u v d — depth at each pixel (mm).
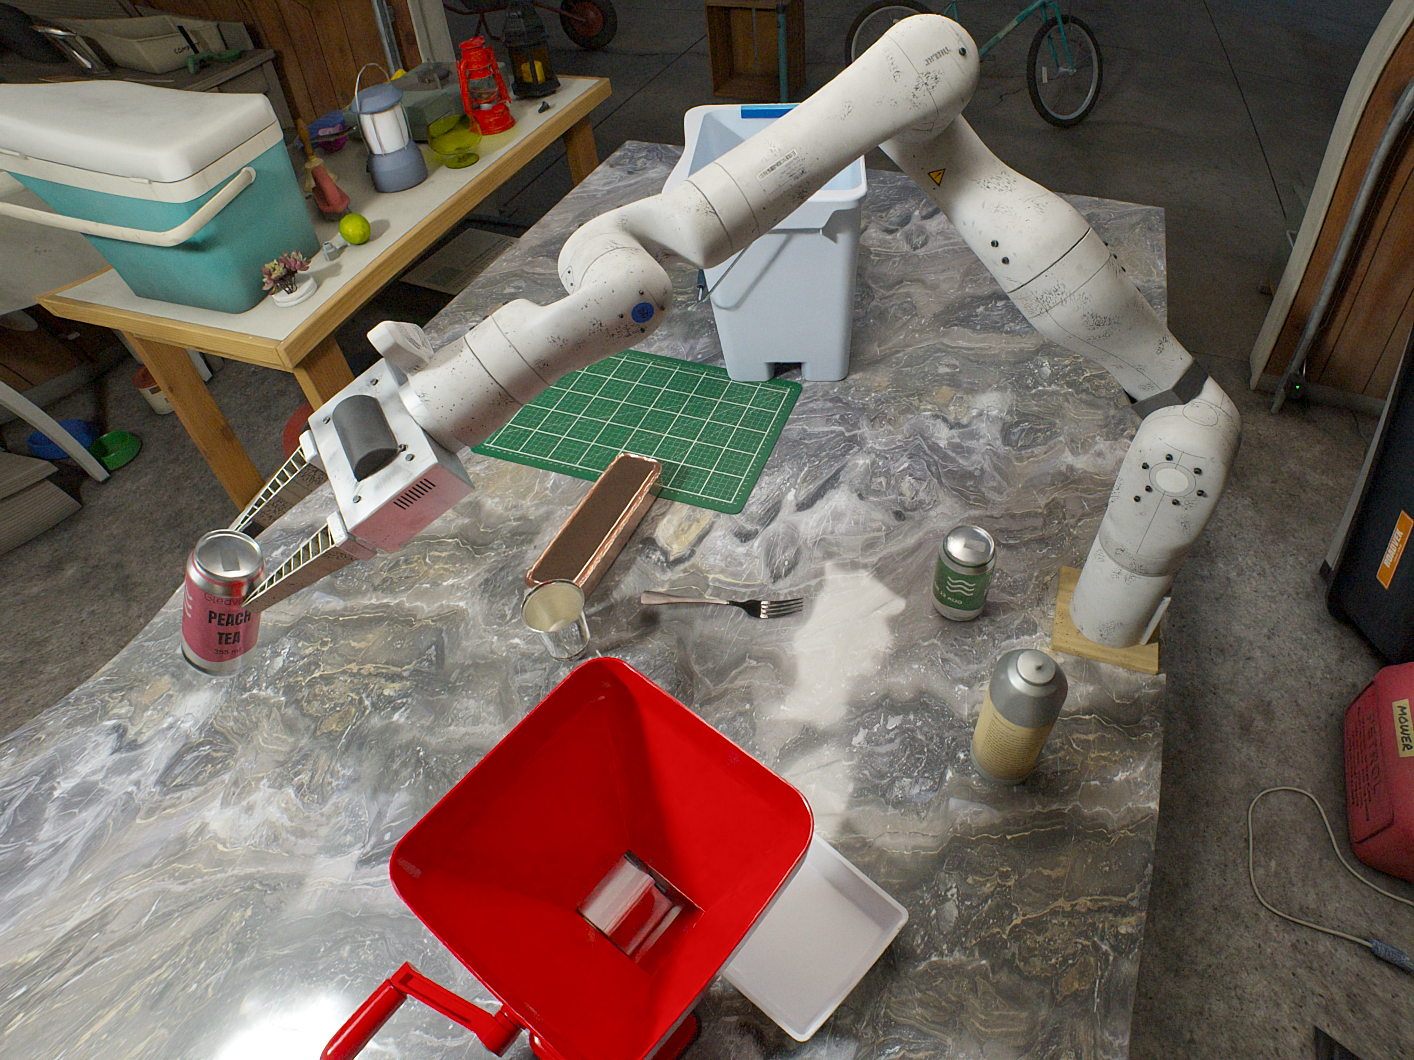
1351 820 1397
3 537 2018
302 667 934
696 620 970
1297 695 1638
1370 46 1715
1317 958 1267
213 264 1222
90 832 790
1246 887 1360
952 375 1287
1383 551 1554
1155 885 1386
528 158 1744
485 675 926
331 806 809
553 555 995
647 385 1290
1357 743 1465
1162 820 1475
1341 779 1489
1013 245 680
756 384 1284
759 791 519
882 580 1003
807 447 1179
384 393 604
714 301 1176
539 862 547
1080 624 922
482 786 509
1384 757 1346
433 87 1803
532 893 543
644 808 584
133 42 2225
